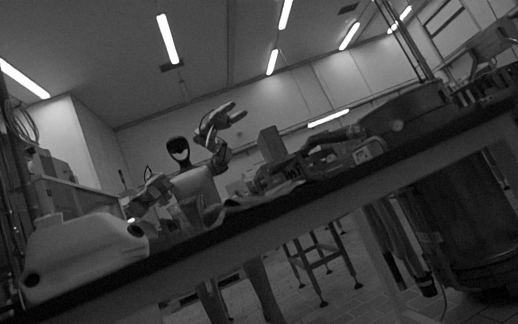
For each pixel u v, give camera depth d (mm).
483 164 1264
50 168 2409
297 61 9799
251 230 401
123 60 6148
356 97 9938
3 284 3608
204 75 8153
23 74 5330
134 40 5729
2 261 3641
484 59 3046
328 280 2495
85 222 653
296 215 413
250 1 6057
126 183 7972
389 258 1365
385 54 10423
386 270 1120
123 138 8868
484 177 1239
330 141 1839
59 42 5004
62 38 4952
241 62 8323
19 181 1670
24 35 4579
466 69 9053
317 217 416
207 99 9393
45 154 2499
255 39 7497
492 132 484
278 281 3173
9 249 1353
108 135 8106
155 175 1091
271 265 4200
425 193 1306
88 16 4761
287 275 3258
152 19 5411
